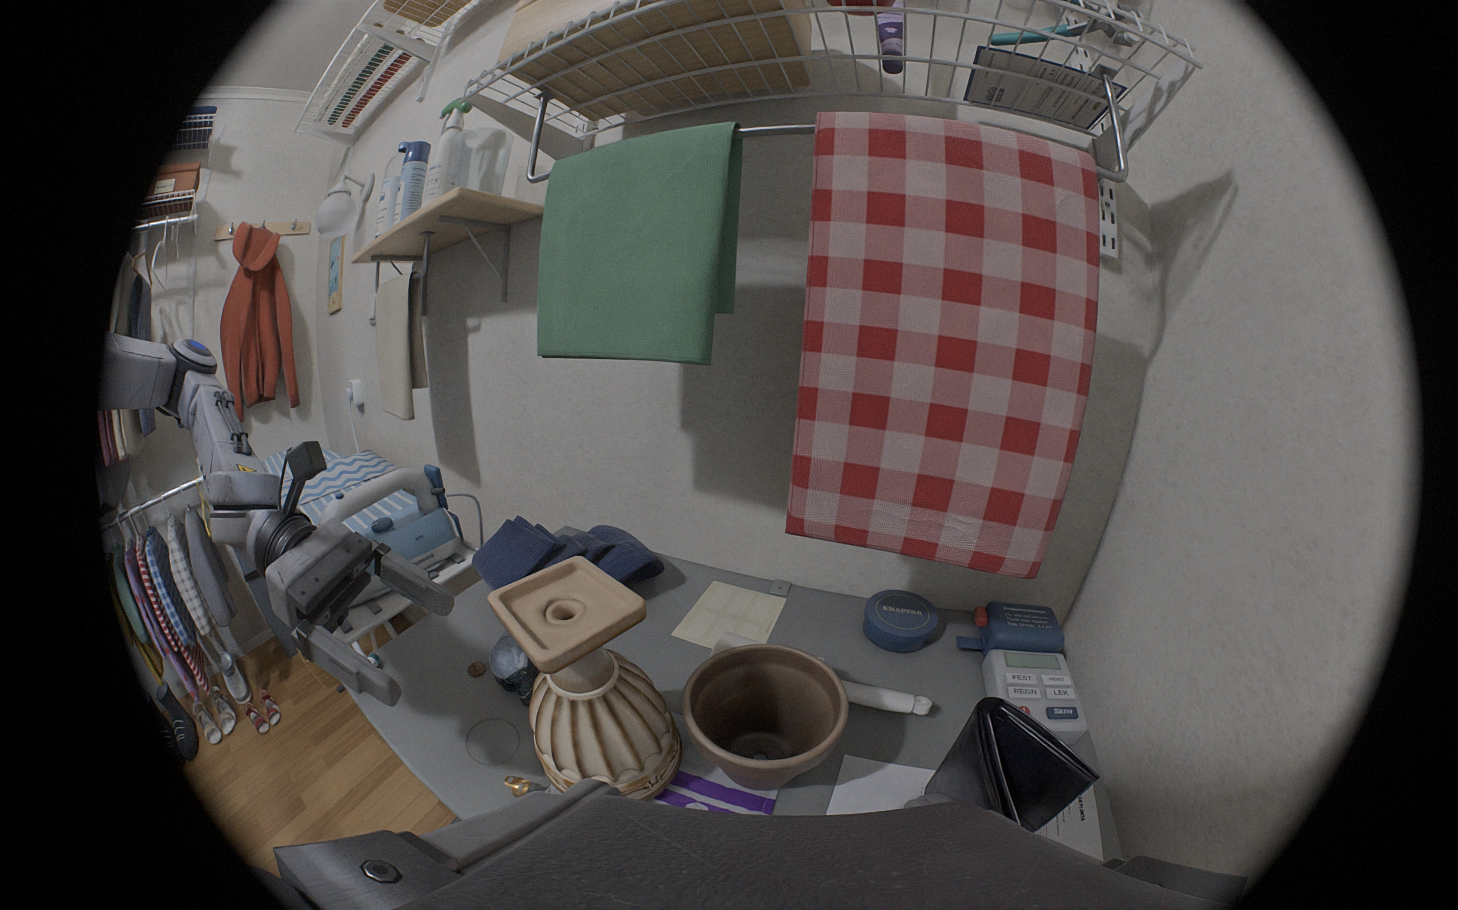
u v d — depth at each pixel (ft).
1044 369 0.755
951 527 0.925
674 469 1.776
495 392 2.021
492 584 1.258
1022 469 0.821
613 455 1.860
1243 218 0.389
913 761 0.851
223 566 1.564
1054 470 0.789
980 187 0.700
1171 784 0.389
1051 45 0.739
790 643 1.370
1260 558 0.406
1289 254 0.254
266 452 2.587
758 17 0.658
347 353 2.773
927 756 0.861
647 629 1.382
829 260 0.859
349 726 2.019
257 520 0.410
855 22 0.973
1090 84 0.567
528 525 1.511
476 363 2.021
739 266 1.447
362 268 2.346
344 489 1.890
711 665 0.875
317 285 2.942
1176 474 0.838
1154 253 0.897
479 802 0.566
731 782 0.800
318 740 1.591
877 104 1.099
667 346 0.988
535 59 0.738
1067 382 0.738
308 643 0.386
